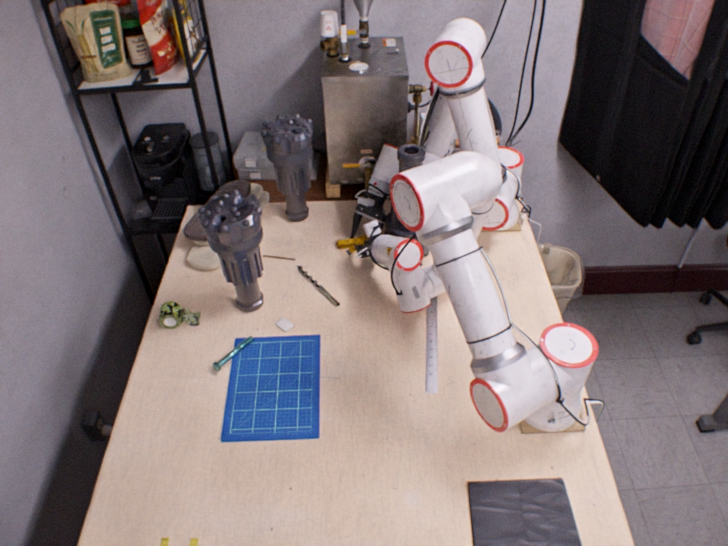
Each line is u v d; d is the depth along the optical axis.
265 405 1.307
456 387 1.335
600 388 2.357
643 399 2.307
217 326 1.491
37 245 1.562
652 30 1.522
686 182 1.668
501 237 1.723
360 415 1.287
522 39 1.901
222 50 1.920
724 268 2.636
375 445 1.231
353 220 1.706
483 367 1.084
